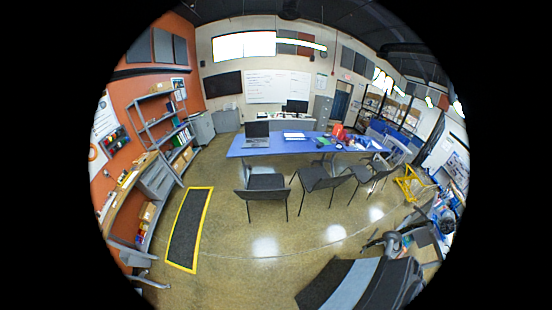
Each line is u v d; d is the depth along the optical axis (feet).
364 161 7.273
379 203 4.165
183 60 3.705
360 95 10.186
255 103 10.330
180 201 4.031
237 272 2.227
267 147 3.713
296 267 2.497
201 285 1.469
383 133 7.337
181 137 5.309
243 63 7.100
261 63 7.415
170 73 3.202
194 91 6.823
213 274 1.962
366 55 5.816
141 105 1.991
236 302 1.316
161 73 2.451
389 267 0.548
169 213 3.330
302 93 10.210
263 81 8.839
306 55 6.928
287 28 4.687
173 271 1.404
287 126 7.450
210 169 6.121
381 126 7.401
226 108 8.981
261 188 3.520
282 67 7.960
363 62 6.584
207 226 3.395
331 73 8.393
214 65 6.469
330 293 1.015
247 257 2.719
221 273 2.073
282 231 3.590
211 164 6.512
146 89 1.922
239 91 8.998
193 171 5.883
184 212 3.594
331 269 1.938
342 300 0.640
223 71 7.226
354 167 4.453
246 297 1.538
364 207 4.141
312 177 3.968
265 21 3.920
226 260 2.501
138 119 2.053
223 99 9.435
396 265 0.460
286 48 6.343
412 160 5.117
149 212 2.255
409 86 5.558
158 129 3.739
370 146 4.404
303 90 9.954
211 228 3.366
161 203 3.084
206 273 1.910
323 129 11.554
